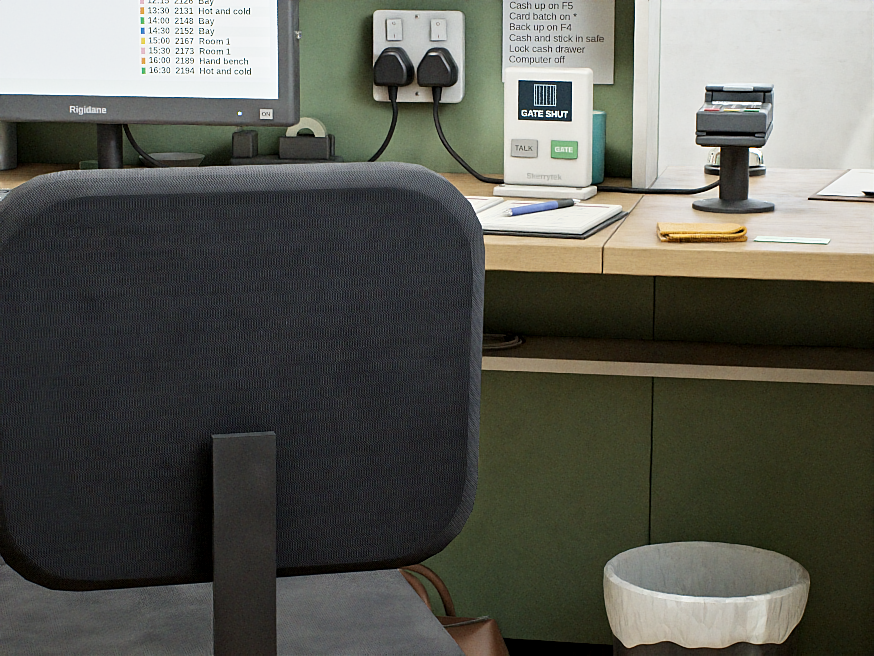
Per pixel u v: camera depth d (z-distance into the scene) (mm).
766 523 3083
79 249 1722
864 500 3051
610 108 3018
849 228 2559
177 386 1773
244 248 1754
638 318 3064
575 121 2803
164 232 1735
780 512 3076
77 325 1739
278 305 1774
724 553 2892
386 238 1780
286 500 1823
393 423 1827
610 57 3002
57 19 2853
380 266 1786
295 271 1770
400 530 1856
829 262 2388
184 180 1733
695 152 6605
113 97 2858
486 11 3025
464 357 1826
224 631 1812
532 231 2493
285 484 1819
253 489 1790
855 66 6473
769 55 6513
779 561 2840
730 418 3065
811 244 2440
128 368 1759
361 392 1813
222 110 2835
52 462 1766
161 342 1759
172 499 1799
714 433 3073
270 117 2821
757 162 3048
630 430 3095
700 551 2897
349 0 3058
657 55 2973
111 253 1729
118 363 1756
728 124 2617
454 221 1790
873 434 3033
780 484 3069
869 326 3007
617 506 3118
